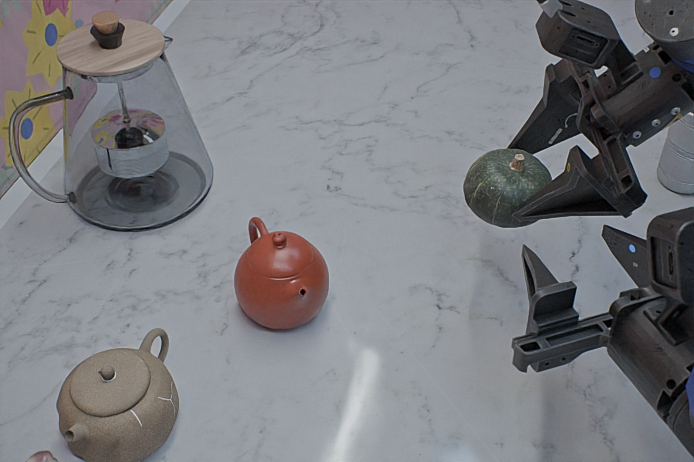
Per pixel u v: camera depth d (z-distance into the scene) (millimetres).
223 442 557
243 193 765
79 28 670
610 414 581
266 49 975
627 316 458
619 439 565
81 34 662
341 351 621
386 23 1033
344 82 921
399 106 885
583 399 591
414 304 660
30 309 647
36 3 760
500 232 730
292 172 791
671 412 422
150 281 674
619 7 1081
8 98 740
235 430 565
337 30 1016
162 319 642
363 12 1055
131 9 958
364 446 557
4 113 738
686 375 418
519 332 639
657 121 534
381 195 767
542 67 956
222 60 953
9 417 569
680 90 519
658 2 468
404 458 550
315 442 559
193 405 580
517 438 564
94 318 641
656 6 469
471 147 829
